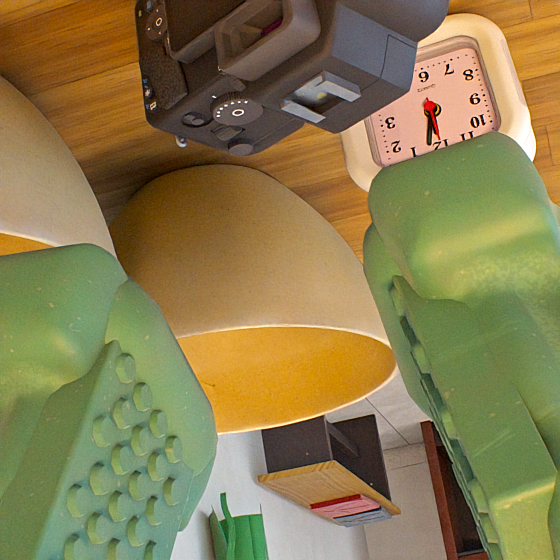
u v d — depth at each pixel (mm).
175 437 115
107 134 565
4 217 396
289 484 3542
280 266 537
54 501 92
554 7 512
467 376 89
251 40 398
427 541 4825
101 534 97
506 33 528
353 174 495
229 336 689
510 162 98
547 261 97
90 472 98
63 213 420
